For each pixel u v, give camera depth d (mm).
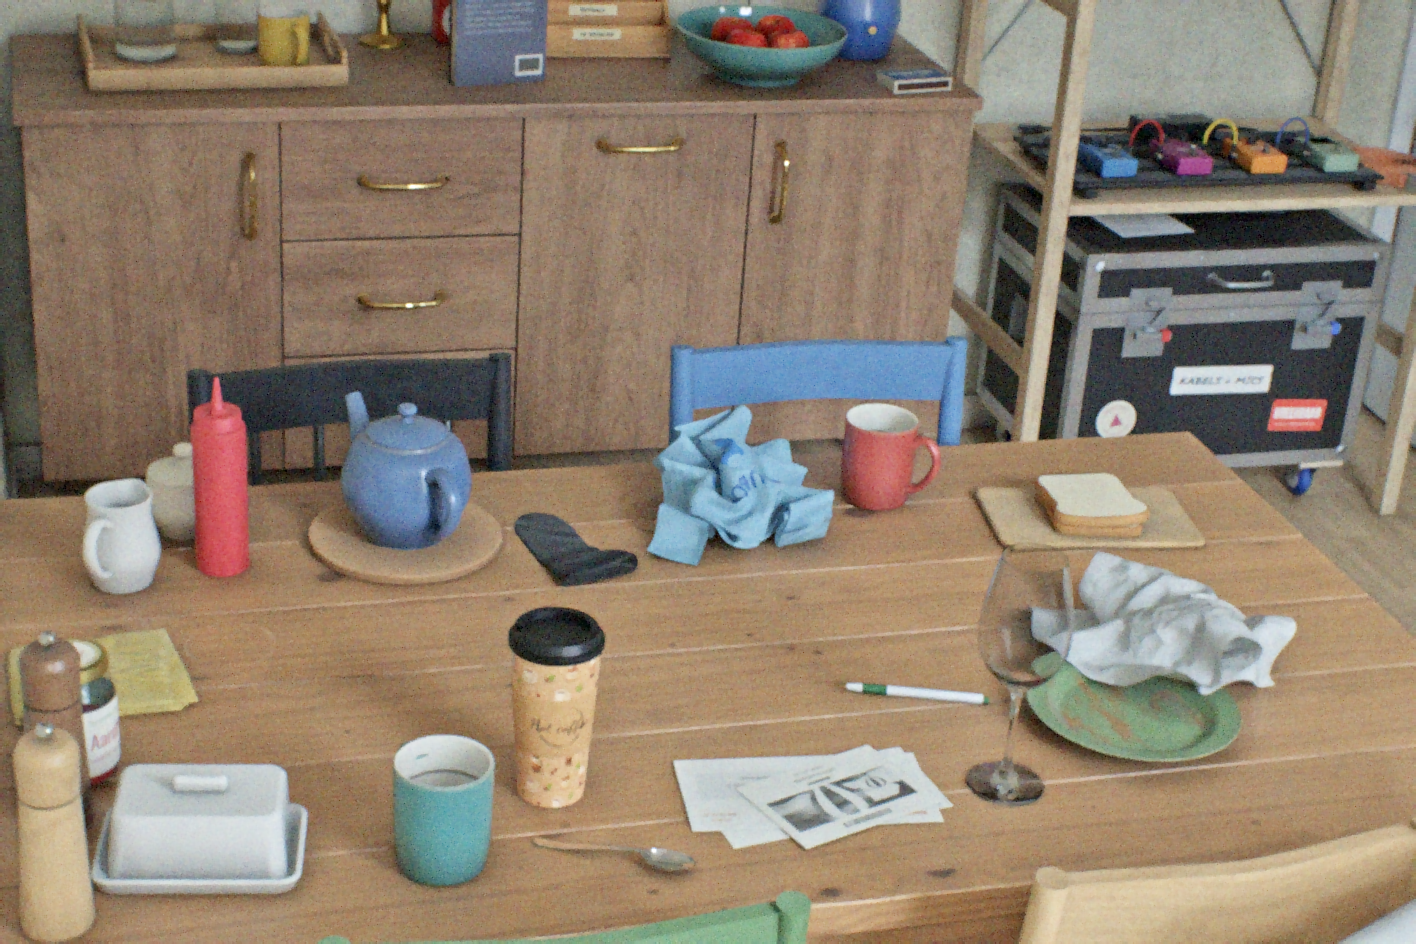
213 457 2254
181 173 3561
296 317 3711
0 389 3832
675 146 3718
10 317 4046
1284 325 4204
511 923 1823
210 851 1824
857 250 3927
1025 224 4287
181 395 3716
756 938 1714
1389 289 4771
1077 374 4129
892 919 1897
